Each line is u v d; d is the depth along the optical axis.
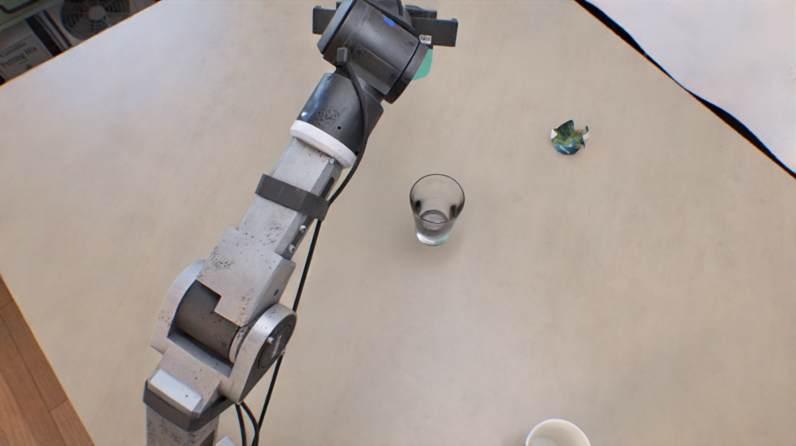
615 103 1.001
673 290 0.861
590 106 0.998
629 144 0.966
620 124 0.983
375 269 0.873
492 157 0.955
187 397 0.452
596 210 0.915
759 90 0.921
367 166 0.947
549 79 1.021
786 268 0.876
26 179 0.935
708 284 0.865
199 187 0.930
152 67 1.029
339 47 0.460
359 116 0.460
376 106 0.468
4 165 0.946
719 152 0.960
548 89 1.012
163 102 0.998
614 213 0.913
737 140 0.970
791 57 0.848
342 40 0.457
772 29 0.840
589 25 1.073
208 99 1.001
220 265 0.452
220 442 0.759
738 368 0.814
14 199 0.920
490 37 1.060
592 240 0.894
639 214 0.913
